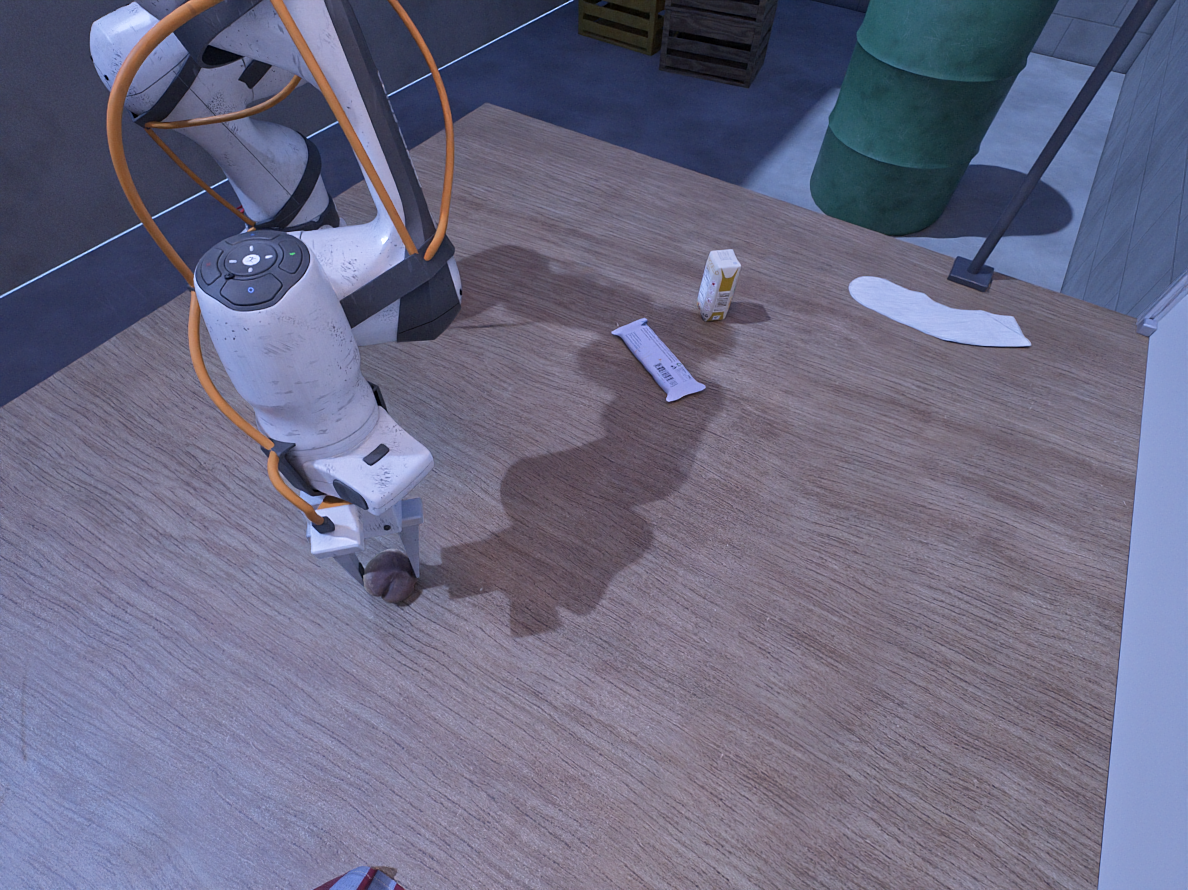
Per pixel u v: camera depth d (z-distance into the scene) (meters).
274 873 0.509
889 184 2.333
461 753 0.566
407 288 0.461
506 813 0.539
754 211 1.103
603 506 0.728
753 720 0.589
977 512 0.734
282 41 0.392
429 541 0.696
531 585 0.666
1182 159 1.770
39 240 2.194
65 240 2.260
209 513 0.711
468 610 0.648
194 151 2.492
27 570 0.665
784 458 0.776
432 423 0.797
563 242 1.036
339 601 0.651
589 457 0.770
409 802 0.542
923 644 0.636
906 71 2.053
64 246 2.266
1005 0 1.836
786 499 0.739
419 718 0.584
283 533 0.698
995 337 0.909
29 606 0.641
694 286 0.974
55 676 0.599
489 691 0.600
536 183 1.143
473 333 0.899
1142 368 0.885
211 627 0.632
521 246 1.027
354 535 0.465
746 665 0.620
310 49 0.399
